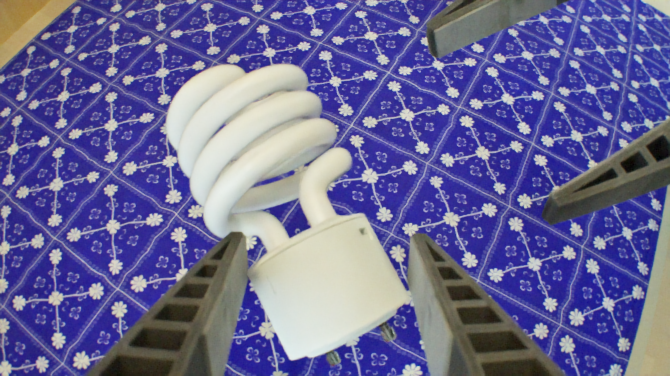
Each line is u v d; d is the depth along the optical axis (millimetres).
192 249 322
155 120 372
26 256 309
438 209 347
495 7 179
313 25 430
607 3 489
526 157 373
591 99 410
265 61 406
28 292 297
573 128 391
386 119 383
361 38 425
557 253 334
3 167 343
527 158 373
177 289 124
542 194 357
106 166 349
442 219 343
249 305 306
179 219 332
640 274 328
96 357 281
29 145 355
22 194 333
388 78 404
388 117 384
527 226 343
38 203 330
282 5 442
